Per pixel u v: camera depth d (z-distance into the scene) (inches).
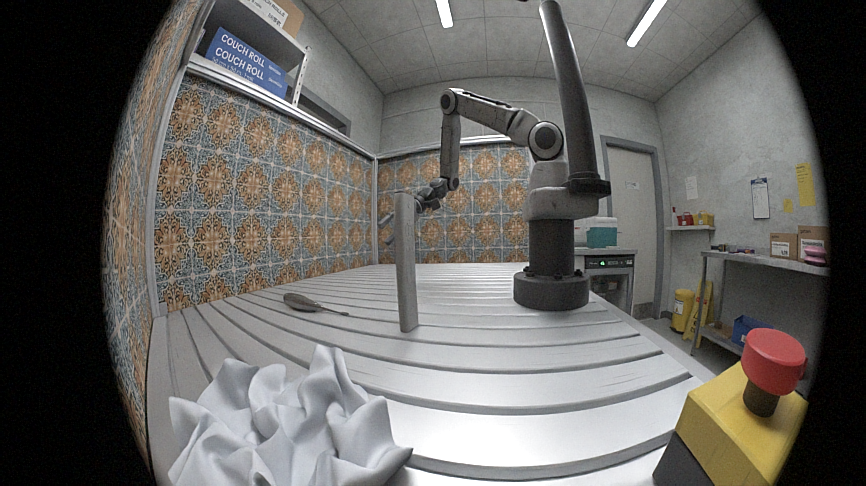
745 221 27.66
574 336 9.84
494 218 45.35
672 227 71.68
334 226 36.31
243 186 16.23
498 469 3.65
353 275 32.74
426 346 9.96
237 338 7.21
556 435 4.31
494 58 73.43
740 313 29.55
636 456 3.05
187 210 7.96
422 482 3.27
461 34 60.00
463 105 18.81
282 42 19.15
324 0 30.83
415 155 47.47
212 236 11.99
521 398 6.04
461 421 5.25
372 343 9.96
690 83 41.36
